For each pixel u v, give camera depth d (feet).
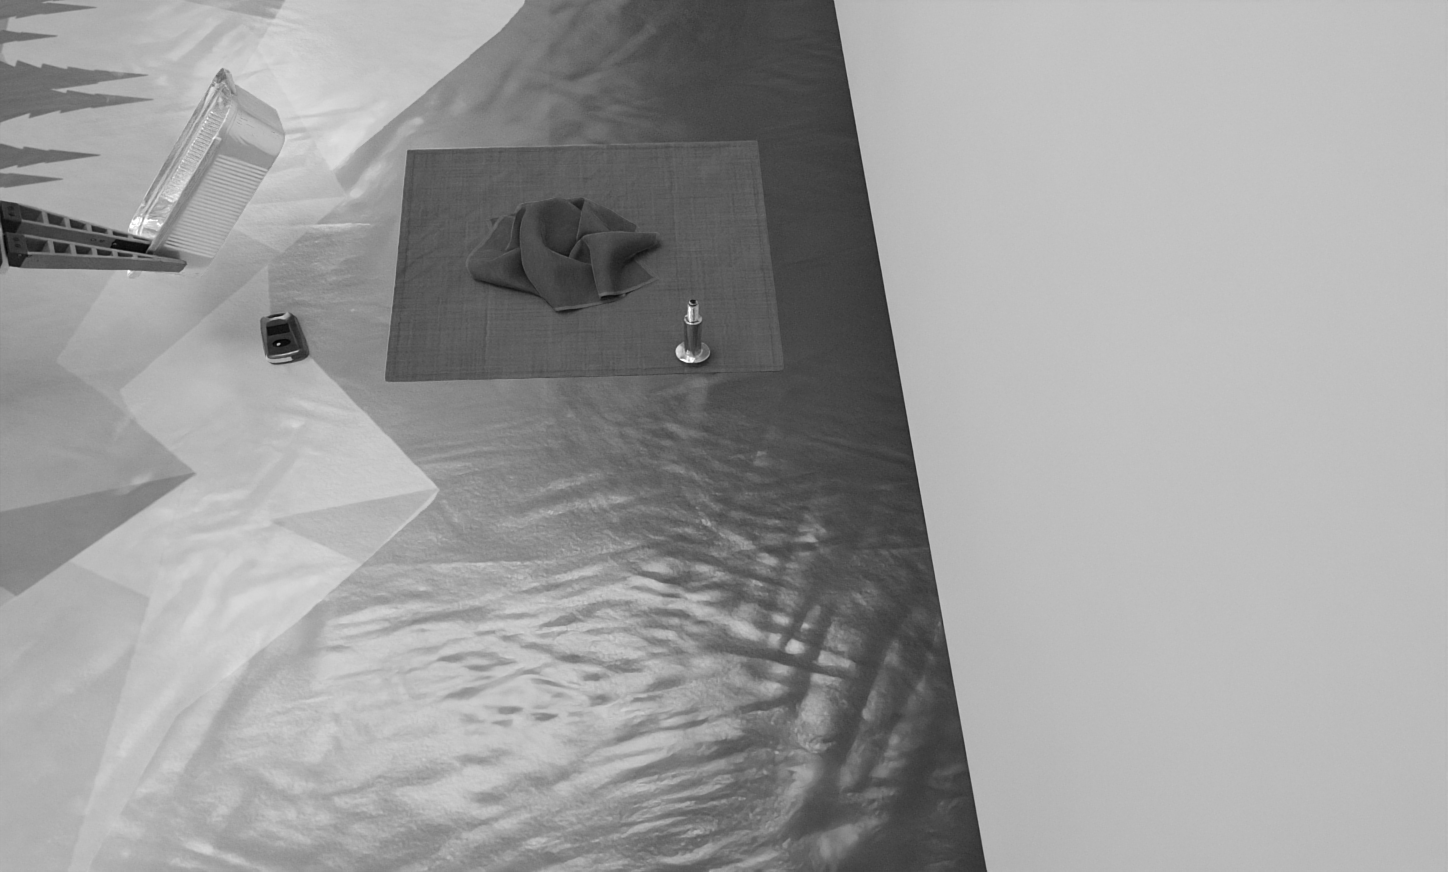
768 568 3.272
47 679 3.094
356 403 3.537
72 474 3.407
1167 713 1.752
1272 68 1.362
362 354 3.628
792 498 3.384
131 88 4.207
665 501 3.376
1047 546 2.271
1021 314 2.357
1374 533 1.212
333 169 4.016
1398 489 1.168
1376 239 1.182
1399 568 1.173
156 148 4.060
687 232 3.882
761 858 2.878
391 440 3.473
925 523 3.347
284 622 3.180
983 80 2.537
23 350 3.627
